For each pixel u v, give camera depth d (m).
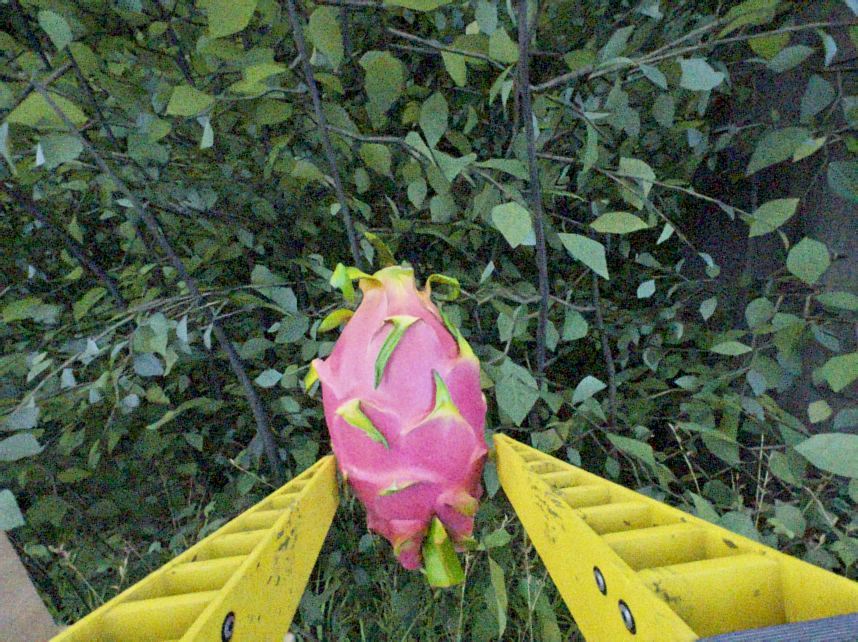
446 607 0.669
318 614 0.712
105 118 0.850
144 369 0.625
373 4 0.507
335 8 1.220
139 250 1.258
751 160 0.678
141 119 0.764
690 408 0.825
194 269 1.114
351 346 0.141
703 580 0.055
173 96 0.614
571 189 3.637
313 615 0.707
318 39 0.548
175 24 1.021
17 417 0.447
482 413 0.152
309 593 0.744
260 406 0.762
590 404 0.619
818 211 0.733
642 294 0.767
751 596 0.055
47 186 3.978
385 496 0.126
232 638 0.062
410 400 0.129
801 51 0.607
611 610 0.061
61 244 1.720
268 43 1.826
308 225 1.077
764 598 0.055
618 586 0.057
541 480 0.096
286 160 0.656
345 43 1.007
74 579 1.120
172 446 1.106
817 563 0.568
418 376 0.132
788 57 0.618
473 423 0.141
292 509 0.096
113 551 0.938
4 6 4.028
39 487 1.047
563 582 0.083
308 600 0.730
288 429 0.986
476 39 0.592
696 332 0.985
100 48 0.864
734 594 0.055
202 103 0.649
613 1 1.011
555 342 0.680
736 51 0.710
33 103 0.569
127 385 0.750
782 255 0.749
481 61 0.633
